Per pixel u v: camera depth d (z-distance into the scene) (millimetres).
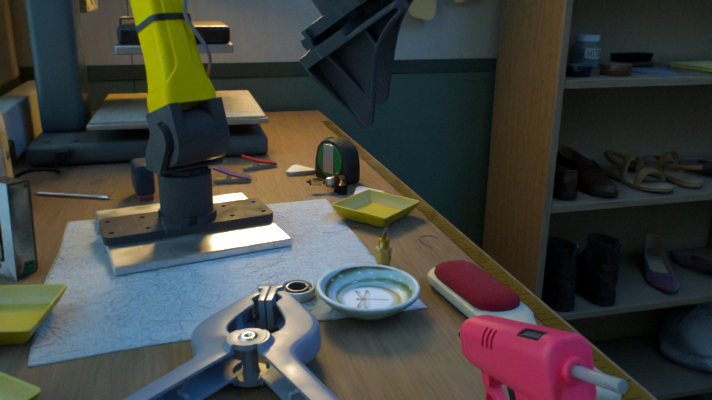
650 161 1904
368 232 779
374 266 625
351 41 526
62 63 1097
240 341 463
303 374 424
